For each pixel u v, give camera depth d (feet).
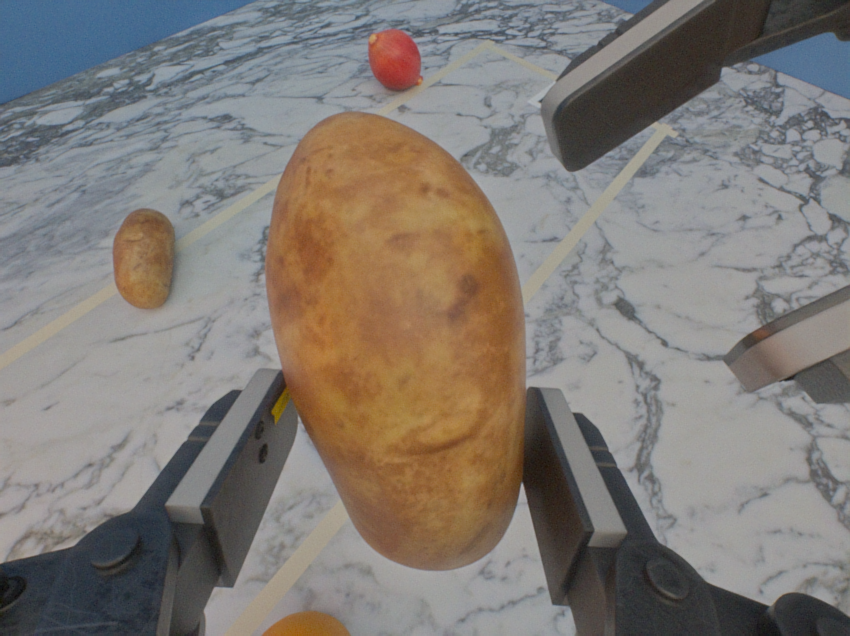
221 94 1.799
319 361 0.205
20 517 0.950
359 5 2.260
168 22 1.980
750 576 0.951
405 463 0.203
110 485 0.992
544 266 1.387
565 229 1.478
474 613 0.894
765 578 0.950
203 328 1.217
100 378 1.126
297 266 0.213
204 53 1.957
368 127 0.221
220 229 1.411
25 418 1.064
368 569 0.927
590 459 0.231
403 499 0.212
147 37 1.951
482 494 0.220
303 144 0.227
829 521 1.018
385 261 0.189
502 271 0.209
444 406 0.195
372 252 0.190
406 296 0.187
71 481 0.993
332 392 0.203
